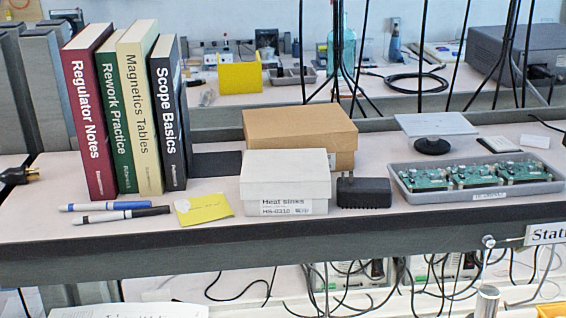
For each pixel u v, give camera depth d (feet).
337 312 4.396
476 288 4.318
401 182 2.614
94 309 3.649
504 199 2.581
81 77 2.404
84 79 2.409
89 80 2.413
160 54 2.520
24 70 3.315
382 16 13.246
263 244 2.534
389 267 4.839
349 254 2.608
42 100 3.111
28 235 2.402
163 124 2.580
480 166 2.782
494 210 2.532
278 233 2.469
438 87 4.139
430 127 3.008
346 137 2.800
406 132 2.953
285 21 13.058
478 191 2.533
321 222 2.466
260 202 2.459
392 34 12.224
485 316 3.033
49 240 2.369
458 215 2.524
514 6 3.353
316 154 2.643
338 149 2.822
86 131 2.513
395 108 3.798
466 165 2.867
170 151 2.643
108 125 2.566
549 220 2.639
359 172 2.883
